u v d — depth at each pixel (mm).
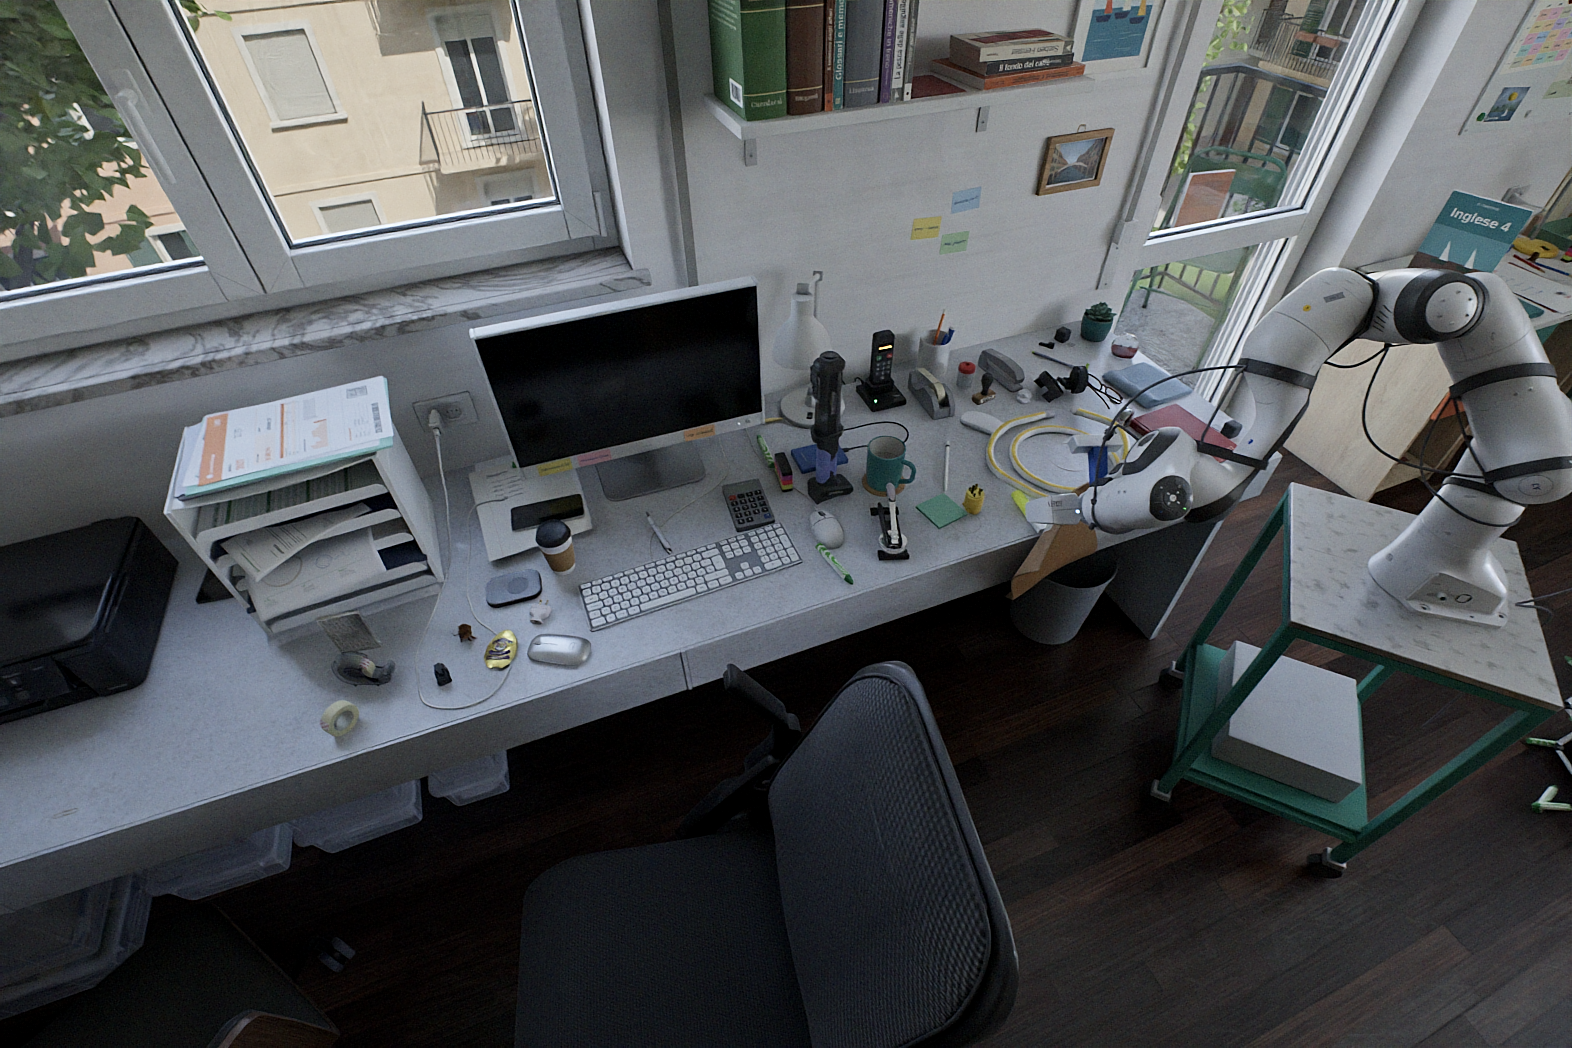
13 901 1083
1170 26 1574
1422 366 2296
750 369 1532
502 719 1227
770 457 1639
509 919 1669
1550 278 2320
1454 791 1832
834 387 1357
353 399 1295
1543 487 1029
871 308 1788
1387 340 1063
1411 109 2044
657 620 1334
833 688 2098
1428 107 2029
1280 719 1644
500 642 1292
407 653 1291
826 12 1127
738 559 1427
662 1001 1081
